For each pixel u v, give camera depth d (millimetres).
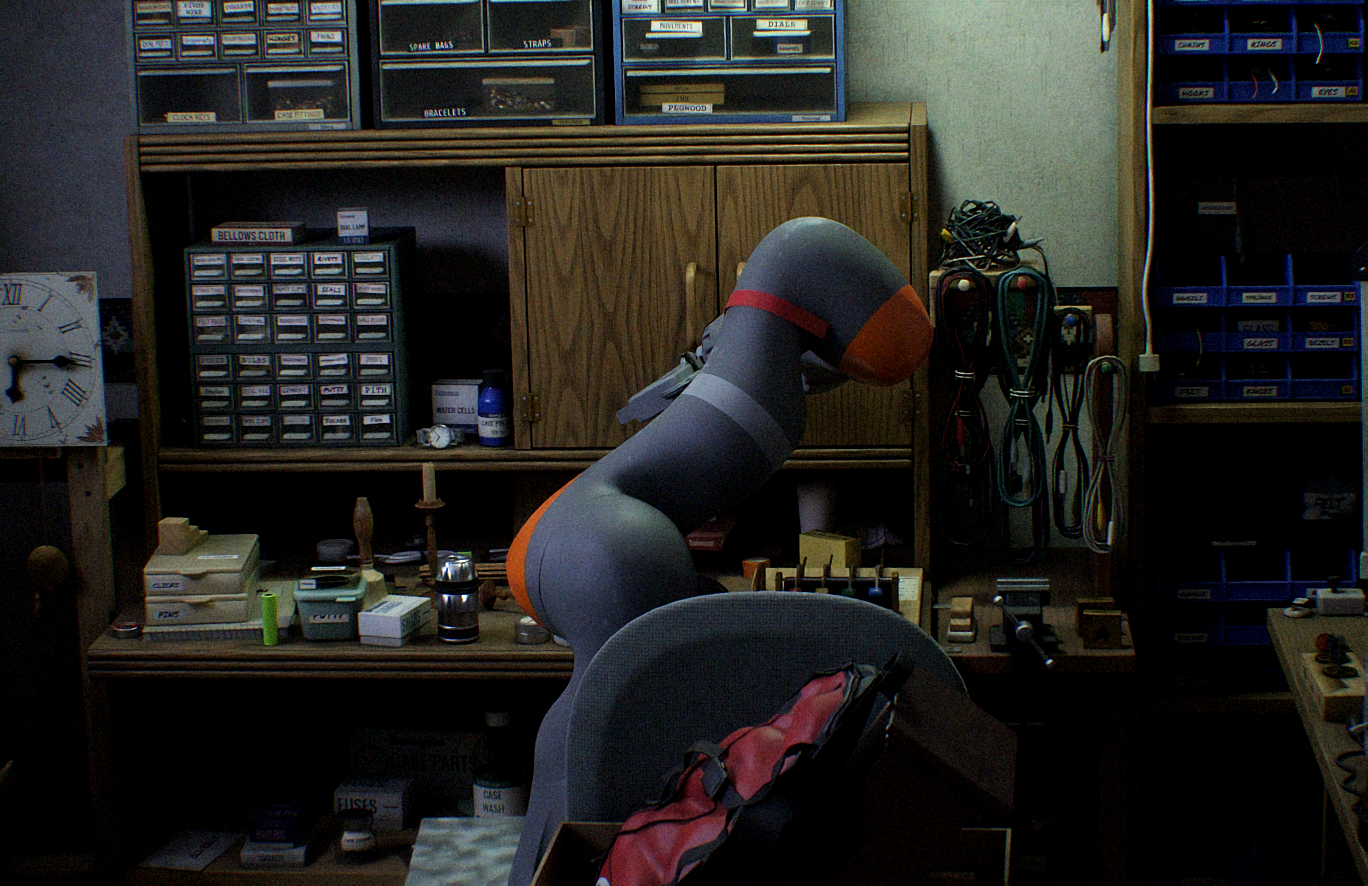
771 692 3017
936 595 4486
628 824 2912
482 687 4538
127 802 4031
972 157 4347
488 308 4445
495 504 4469
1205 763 4467
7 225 4472
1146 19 4246
